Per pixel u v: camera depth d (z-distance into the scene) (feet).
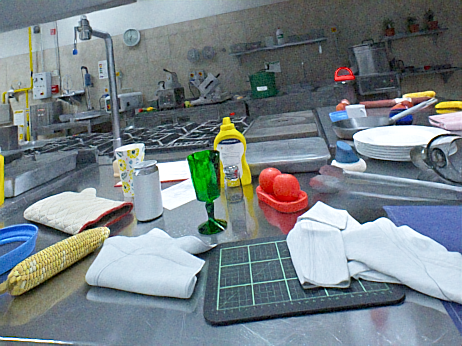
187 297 1.442
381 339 1.117
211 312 1.336
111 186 3.376
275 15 14.332
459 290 1.230
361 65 11.442
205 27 15.191
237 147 2.843
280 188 2.224
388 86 10.931
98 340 1.302
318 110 6.667
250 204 2.377
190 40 15.323
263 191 2.483
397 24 12.901
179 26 15.572
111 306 1.489
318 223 1.828
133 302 1.490
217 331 1.249
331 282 1.383
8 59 18.291
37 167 3.585
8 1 2.039
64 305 1.554
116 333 1.323
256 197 2.493
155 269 1.626
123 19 16.529
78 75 16.847
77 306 1.530
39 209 2.686
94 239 2.000
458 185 2.212
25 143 8.478
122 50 16.292
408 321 1.174
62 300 1.594
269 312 1.289
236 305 1.353
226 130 2.880
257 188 2.514
